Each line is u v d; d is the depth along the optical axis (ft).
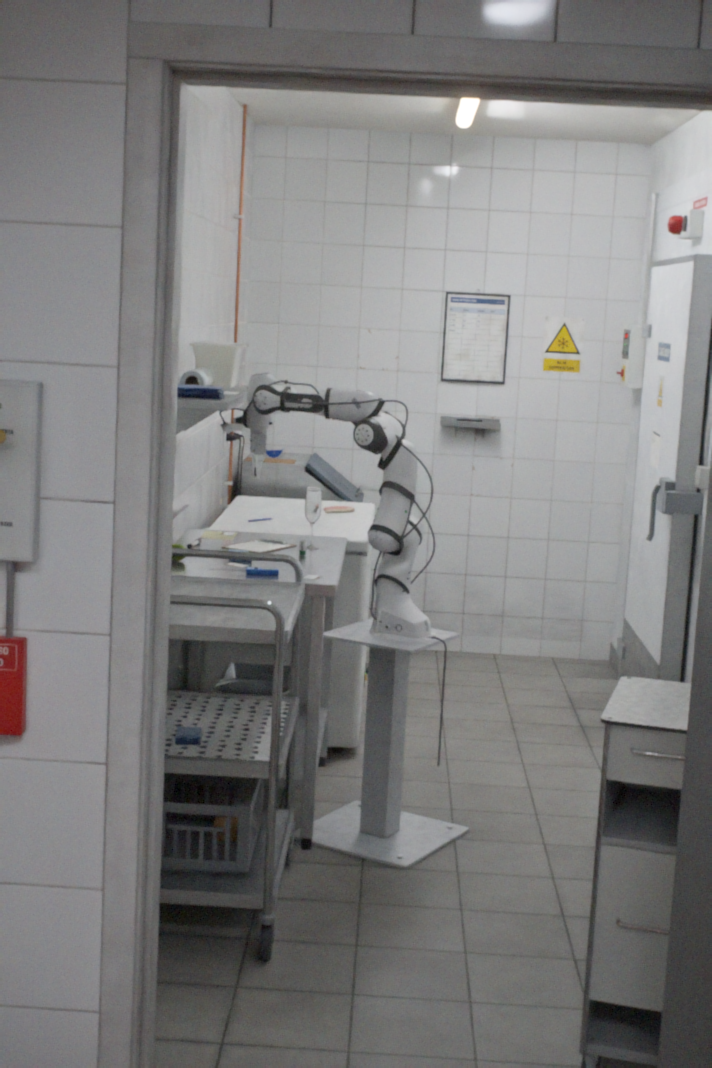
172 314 7.456
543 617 25.465
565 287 24.655
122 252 7.235
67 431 7.412
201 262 18.928
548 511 25.200
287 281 24.786
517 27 7.065
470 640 25.563
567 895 15.078
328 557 17.045
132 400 7.333
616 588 25.318
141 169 7.171
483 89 7.251
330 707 19.125
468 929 14.120
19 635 7.570
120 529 7.428
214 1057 11.488
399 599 15.952
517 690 23.199
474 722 21.260
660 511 19.024
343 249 24.681
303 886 14.950
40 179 7.238
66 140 7.208
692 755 7.372
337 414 16.075
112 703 7.558
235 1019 12.112
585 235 24.523
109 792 7.627
